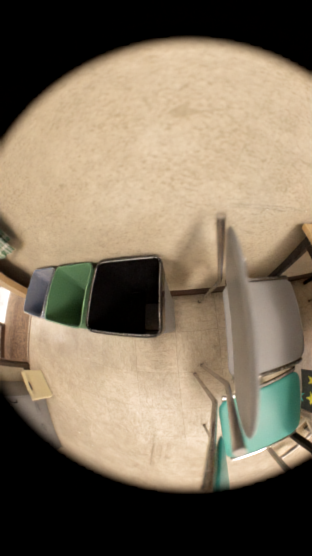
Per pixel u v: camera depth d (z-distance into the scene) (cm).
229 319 51.1
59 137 9.6
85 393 53.7
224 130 16.4
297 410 23.0
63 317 46.5
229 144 19.1
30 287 42.3
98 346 77.9
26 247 32.5
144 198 29.8
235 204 33.4
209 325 88.5
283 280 58.6
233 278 24.3
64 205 24.8
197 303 96.8
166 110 12.6
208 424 48.6
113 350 77.7
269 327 47.6
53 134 8.1
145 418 50.5
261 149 19.0
